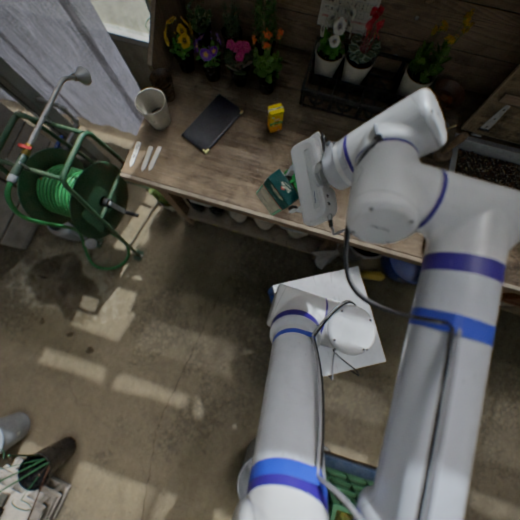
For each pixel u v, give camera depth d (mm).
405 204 322
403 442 322
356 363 1025
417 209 329
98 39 1115
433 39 936
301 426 444
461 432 298
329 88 1078
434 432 282
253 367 1633
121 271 1750
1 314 1701
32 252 1777
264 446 426
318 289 1079
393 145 374
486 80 1015
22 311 1704
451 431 299
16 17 1138
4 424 1441
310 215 568
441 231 367
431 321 336
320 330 751
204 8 1070
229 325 1681
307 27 1023
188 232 1797
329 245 1308
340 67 1038
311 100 1066
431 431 305
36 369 1637
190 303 1708
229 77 1093
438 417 285
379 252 973
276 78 1003
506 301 1309
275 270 1746
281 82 1088
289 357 592
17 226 1667
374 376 1620
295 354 600
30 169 1009
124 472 1529
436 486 291
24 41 1247
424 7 856
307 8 960
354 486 1257
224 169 1016
